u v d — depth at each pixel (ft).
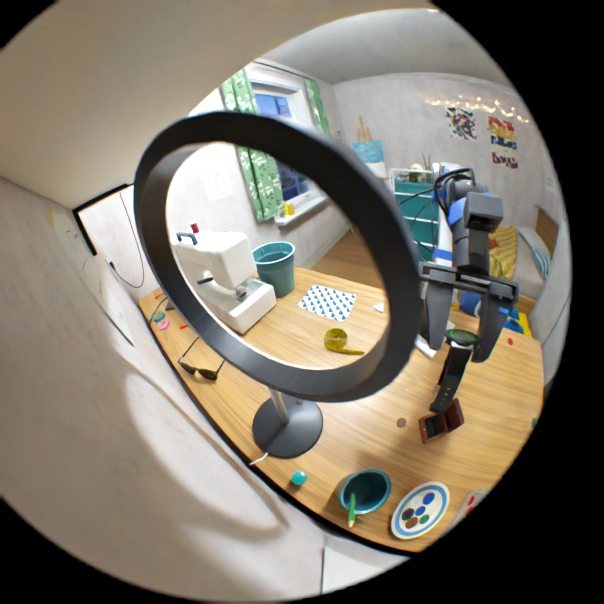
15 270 0.215
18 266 0.231
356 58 3.086
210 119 0.198
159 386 0.903
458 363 0.302
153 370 1.062
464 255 0.399
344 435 0.853
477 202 0.260
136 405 0.460
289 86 4.321
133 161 0.874
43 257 0.387
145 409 0.497
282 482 0.707
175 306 0.740
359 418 0.908
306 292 2.202
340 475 0.633
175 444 0.459
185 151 0.316
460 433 0.388
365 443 0.746
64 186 0.588
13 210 0.247
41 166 0.303
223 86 2.960
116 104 0.278
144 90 0.279
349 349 1.400
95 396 0.292
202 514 0.191
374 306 1.650
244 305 1.890
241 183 4.251
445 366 0.445
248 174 4.033
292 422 1.001
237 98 3.153
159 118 0.481
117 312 1.112
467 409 0.475
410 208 3.924
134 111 0.357
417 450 0.516
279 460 0.845
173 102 0.404
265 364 0.669
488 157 2.286
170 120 0.538
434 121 3.605
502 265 1.902
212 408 1.302
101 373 0.400
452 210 0.476
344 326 1.617
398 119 4.849
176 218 3.495
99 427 0.223
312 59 3.566
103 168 0.706
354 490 0.504
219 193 3.944
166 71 0.239
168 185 0.471
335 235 7.866
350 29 1.616
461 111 2.230
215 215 4.028
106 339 0.625
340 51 2.840
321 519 0.514
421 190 3.415
